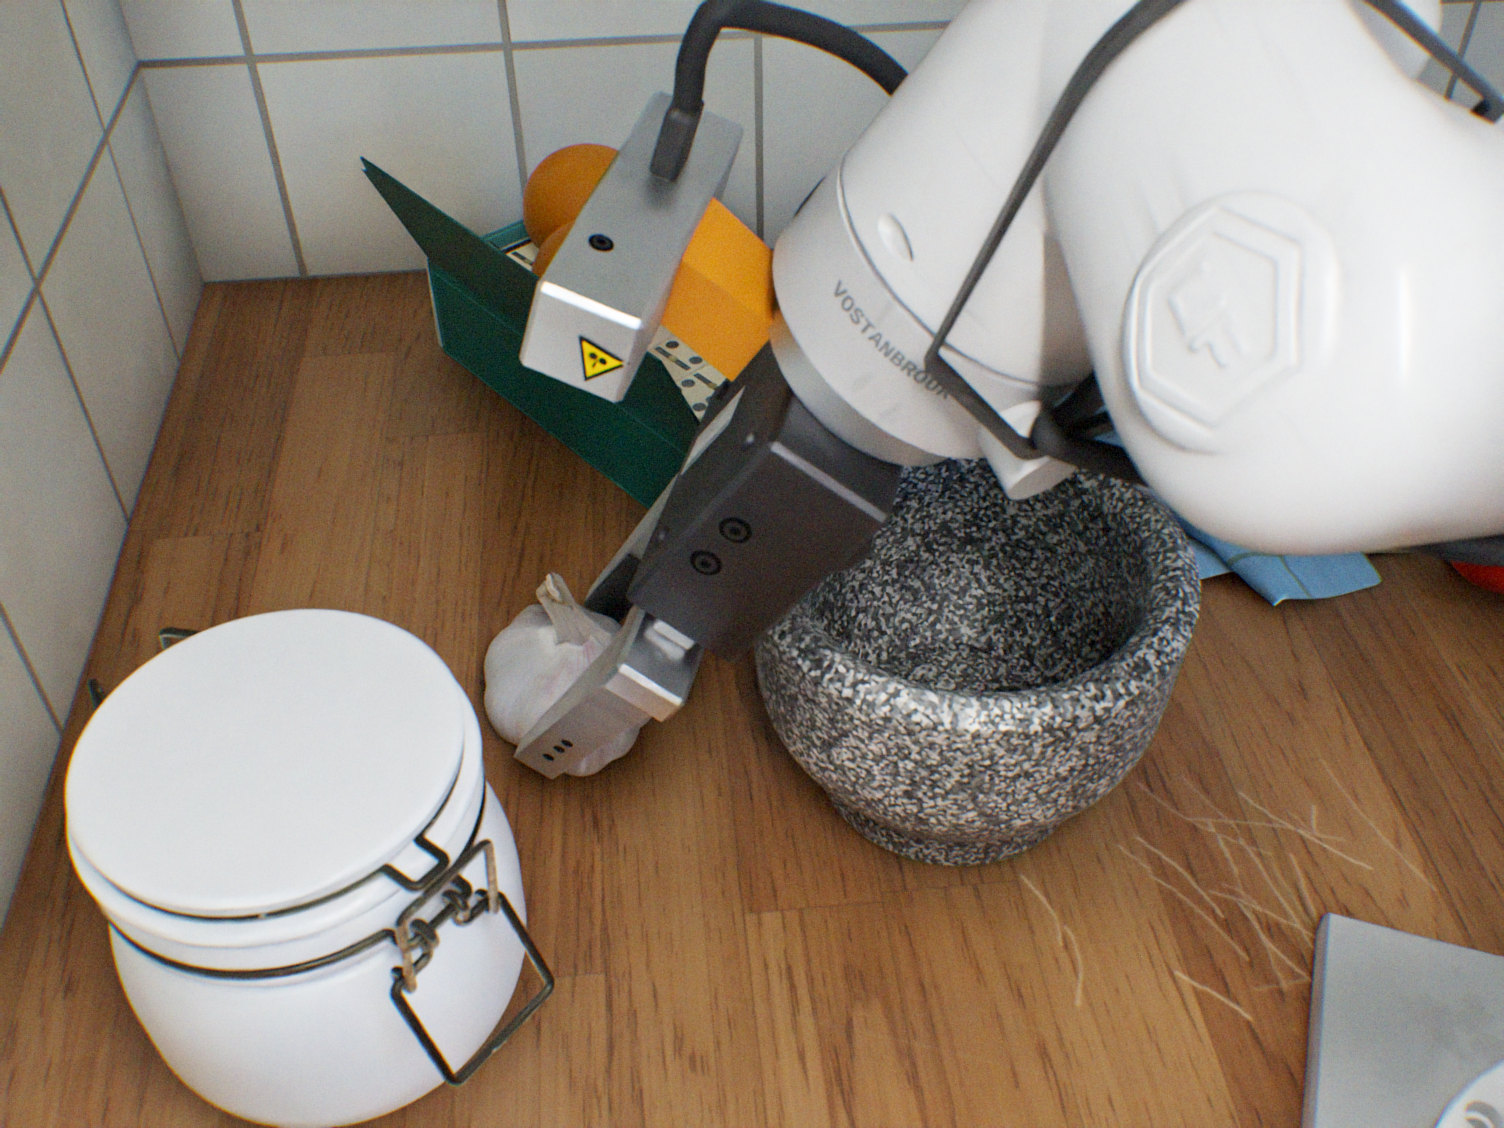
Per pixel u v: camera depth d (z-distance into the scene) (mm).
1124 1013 431
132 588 562
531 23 645
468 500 598
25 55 519
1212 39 250
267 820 344
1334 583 556
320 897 335
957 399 315
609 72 663
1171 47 255
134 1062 422
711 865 469
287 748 360
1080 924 452
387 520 589
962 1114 409
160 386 637
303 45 642
